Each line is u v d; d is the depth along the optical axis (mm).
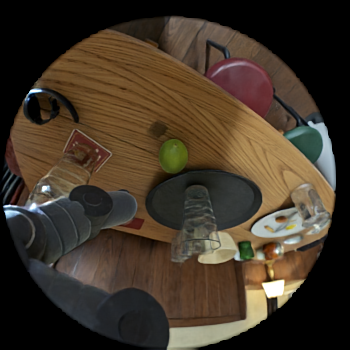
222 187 390
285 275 1497
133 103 242
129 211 96
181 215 526
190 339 950
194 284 1209
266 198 423
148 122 268
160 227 636
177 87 219
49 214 57
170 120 263
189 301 1104
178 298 1083
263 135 269
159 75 207
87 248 1003
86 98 237
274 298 1464
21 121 268
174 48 691
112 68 201
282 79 733
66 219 60
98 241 1066
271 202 438
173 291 1100
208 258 746
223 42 644
